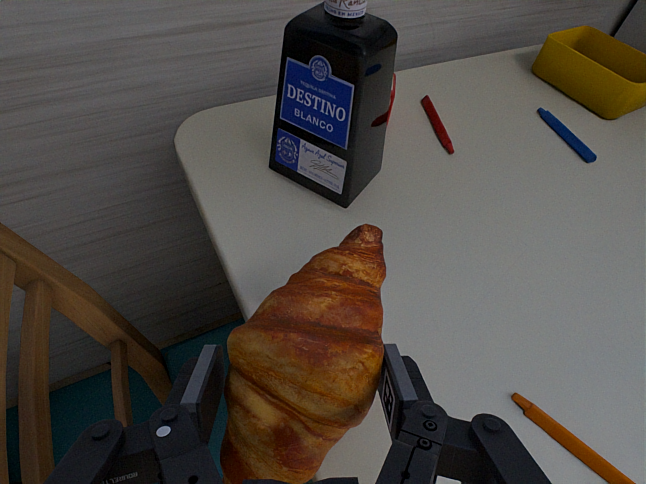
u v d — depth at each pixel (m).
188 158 0.334
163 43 0.355
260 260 0.276
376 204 0.319
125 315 0.640
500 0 0.496
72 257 0.497
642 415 0.232
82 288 0.297
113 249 0.518
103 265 0.532
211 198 0.308
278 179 0.327
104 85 0.360
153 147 0.431
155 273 0.595
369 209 0.315
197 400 0.129
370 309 0.153
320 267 0.161
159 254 0.567
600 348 0.256
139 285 0.599
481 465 0.118
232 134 0.358
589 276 0.292
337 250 0.162
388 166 0.349
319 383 0.138
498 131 0.396
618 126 0.422
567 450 0.216
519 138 0.392
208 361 0.149
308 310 0.149
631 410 0.233
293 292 0.155
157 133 0.421
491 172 0.356
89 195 0.440
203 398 0.132
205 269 0.645
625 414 0.231
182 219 0.535
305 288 0.155
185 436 0.113
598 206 0.341
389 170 0.346
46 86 0.338
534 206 0.333
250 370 0.145
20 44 0.307
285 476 0.146
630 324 0.270
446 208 0.323
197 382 0.137
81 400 0.674
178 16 0.344
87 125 0.380
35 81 0.331
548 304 0.274
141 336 0.392
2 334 0.207
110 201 0.459
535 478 0.103
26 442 0.200
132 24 0.333
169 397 0.136
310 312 0.149
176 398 0.135
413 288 0.273
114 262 0.537
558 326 0.264
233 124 0.367
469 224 0.314
